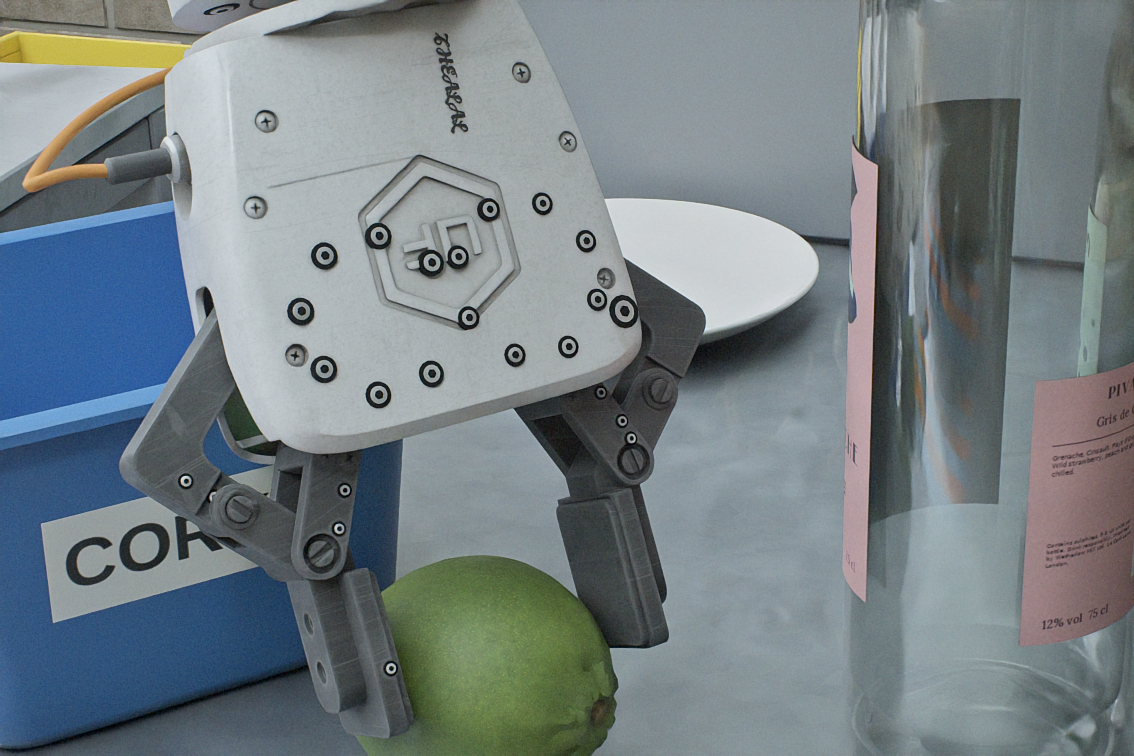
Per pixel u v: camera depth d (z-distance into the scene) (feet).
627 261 1.780
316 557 1.608
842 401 2.505
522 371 1.644
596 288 1.684
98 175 1.600
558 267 1.669
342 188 1.594
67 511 1.762
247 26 1.594
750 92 2.954
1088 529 1.652
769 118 2.958
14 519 1.740
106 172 1.601
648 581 1.719
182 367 1.614
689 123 3.006
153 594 1.837
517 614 1.681
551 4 3.016
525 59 1.685
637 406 1.761
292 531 1.615
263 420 1.578
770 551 2.161
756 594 2.079
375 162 1.606
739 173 3.007
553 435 1.784
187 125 1.600
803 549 2.163
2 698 1.810
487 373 1.630
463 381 1.620
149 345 2.224
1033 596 1.663
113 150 3.605
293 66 1.593
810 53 2.900
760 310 2.680
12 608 1.773
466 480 2.337
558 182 1.681
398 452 1.924
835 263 2.942
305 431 1.563
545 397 1.663
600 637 1.724
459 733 1.655
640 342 1.708
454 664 1.657
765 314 2.593
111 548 1.797
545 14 3.026
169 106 1.644
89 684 1.843
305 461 1.621
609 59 3.015
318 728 1.879
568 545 1.793
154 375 2.236
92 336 2.191
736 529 2.209
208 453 1.808
